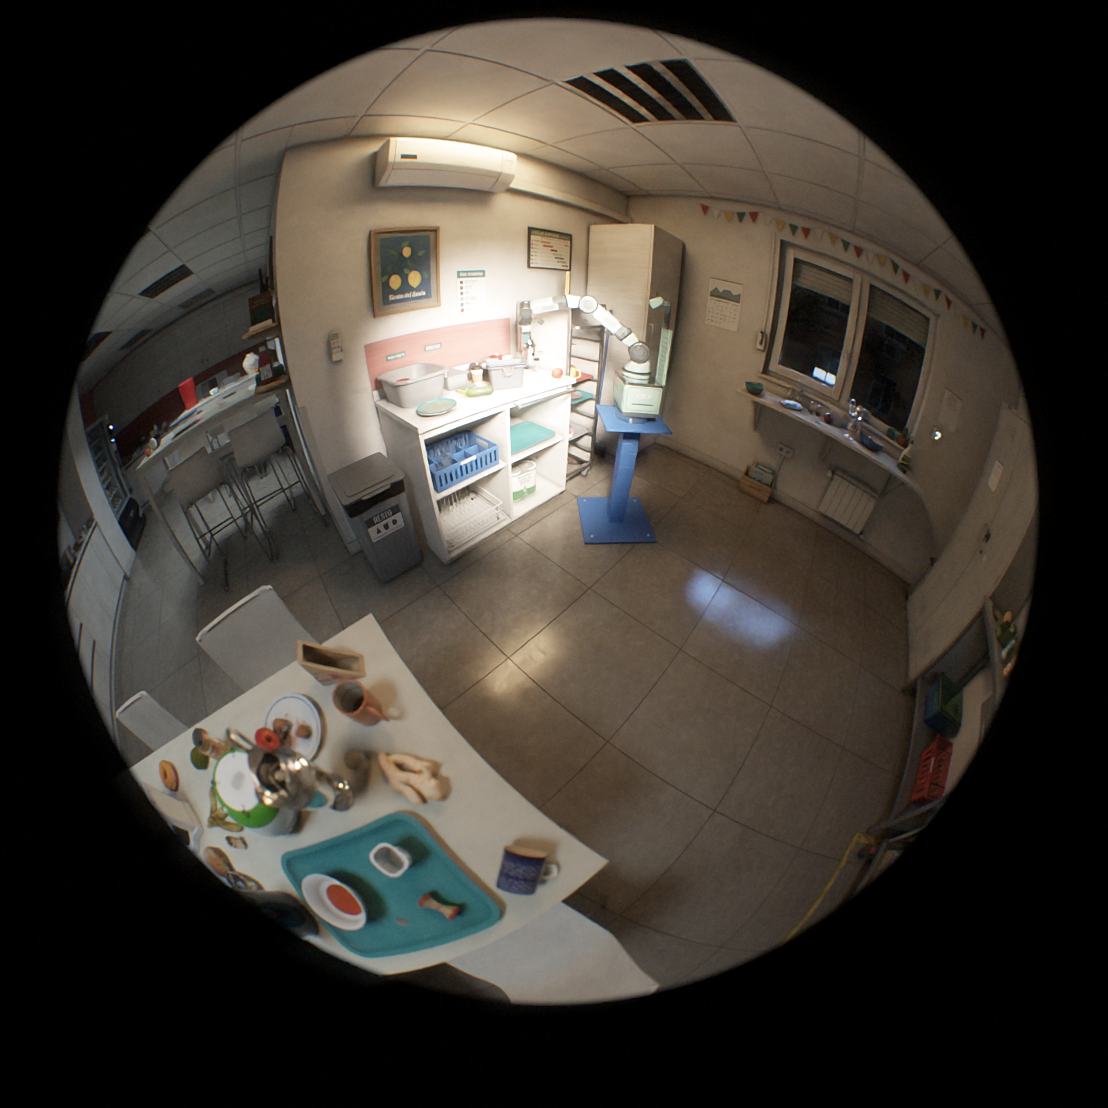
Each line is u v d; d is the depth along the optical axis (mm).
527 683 1326
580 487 2531
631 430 1627
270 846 183
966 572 655
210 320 2219
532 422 2205
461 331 1761
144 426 1922
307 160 473
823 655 1286
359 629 705
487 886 273
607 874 621
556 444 2188
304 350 1141
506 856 303
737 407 2432
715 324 2199
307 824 283
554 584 1786
